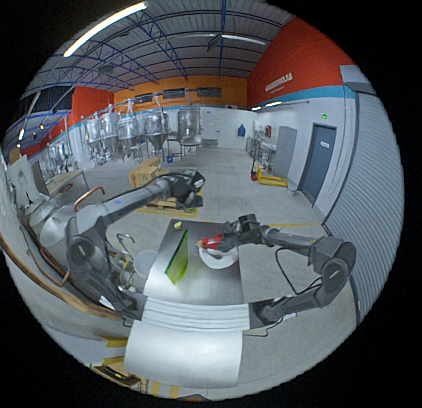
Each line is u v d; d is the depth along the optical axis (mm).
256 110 6290
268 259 1451
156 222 2073
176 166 4443
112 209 204
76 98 4056
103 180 3568
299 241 206
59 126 4989
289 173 3565
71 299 148
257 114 6104
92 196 2706
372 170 520
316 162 2324
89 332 111
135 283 1146
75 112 4629
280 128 3235
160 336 263
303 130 2526
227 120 6607
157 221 2095
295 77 1953
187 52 3972
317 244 158
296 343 337
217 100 8417
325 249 133
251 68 5141
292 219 2108
